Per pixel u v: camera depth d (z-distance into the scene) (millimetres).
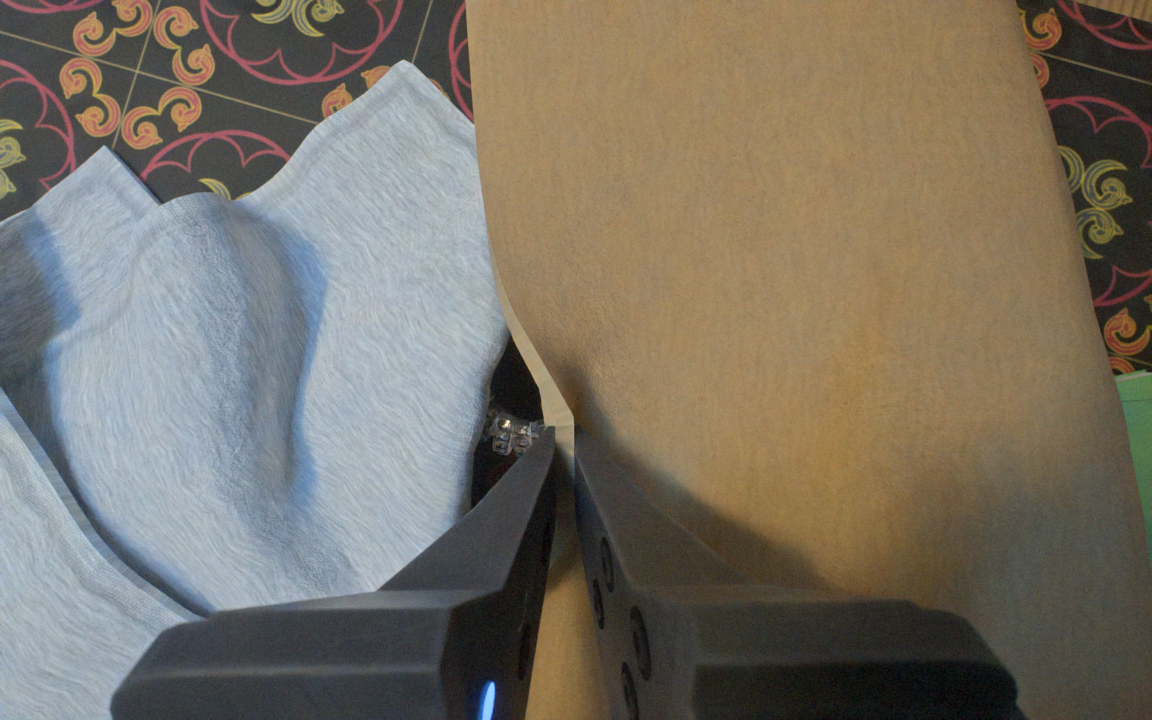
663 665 57
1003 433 109
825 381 119
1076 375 109
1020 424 109
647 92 123
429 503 139
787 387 122
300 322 165
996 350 110
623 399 130
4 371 156
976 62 116
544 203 124
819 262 119
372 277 162
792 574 120
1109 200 169
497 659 69
